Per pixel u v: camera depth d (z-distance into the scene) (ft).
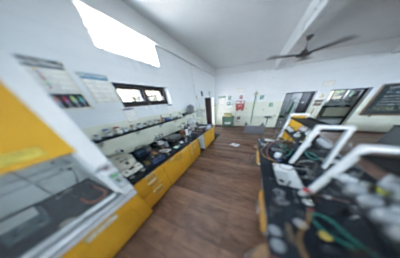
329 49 10.442
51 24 3.088
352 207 2.543
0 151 1.542
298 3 4.961
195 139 8.086
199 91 12.168
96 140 4.156
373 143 10.365
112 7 4.107
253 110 16.520
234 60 12.021
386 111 11.471
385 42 9.146
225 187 6.293
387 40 9.060
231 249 3.702
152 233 4.291
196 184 6.647
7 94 1.523
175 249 3.788
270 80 13.639
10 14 2.574
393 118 11.600
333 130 3.620
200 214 4.894
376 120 12.172
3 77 1.480
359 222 2.533
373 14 5.991
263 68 13.094
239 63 13.188
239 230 4.218
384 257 1.985
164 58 6.947
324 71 11.495
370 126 12.646
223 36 7.237
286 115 22.642
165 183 5.722
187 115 10.653
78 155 2.397
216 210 5.027
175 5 4.678
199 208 5.167
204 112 14.403
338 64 10.870
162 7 4.738
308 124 4.735
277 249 2.171
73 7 3.388
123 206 3.530
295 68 12.181
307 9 5.322
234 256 3.535
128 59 5.049
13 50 2.672
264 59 12.291
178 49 7.748
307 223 2.575
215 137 14.514
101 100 4.387
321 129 3.731
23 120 1.662
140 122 6.135
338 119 20.040
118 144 5.254
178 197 5.825
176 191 6.221
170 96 8.022
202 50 9.107
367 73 10.524
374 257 1.992
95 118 4.309
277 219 2.695
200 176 7.321
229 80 15.368
